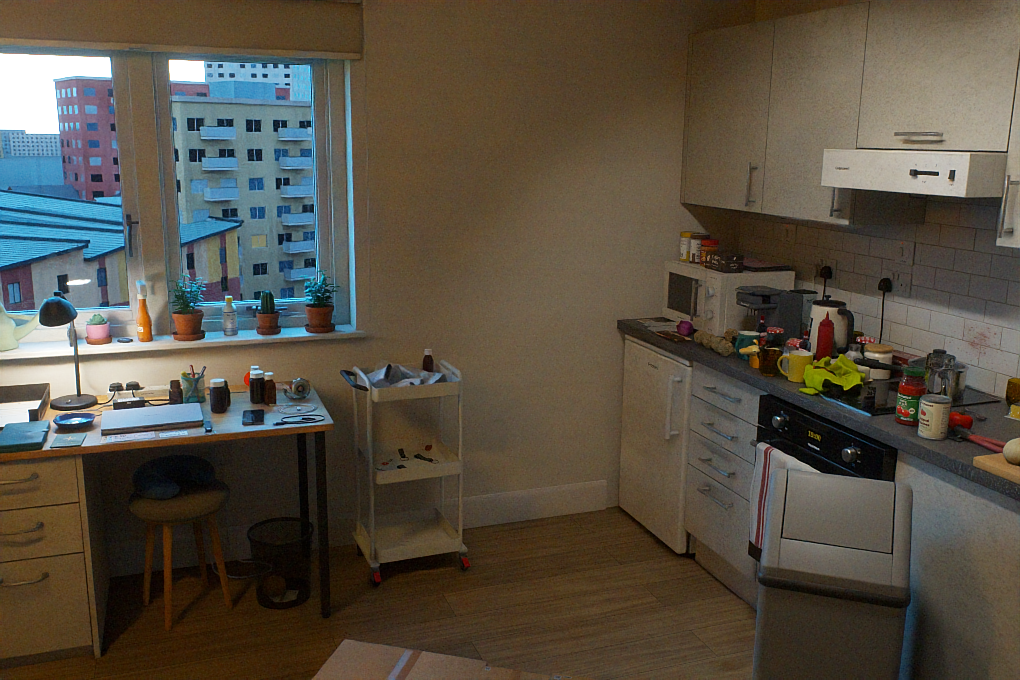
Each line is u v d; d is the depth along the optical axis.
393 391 3.425
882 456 2.596
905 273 3.311
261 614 3.337
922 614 2.548
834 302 3.367
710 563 3.700
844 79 3.090
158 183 3.504
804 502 2.375
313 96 3.672
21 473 2.845
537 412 4.114
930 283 3.216
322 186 3.751
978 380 3.048
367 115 3.587
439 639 3.187
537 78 3.792
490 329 3.953
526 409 4.092
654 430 3.901
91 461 3.179
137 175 3.473
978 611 2.364
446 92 3.675
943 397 2.563
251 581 3.582
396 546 3.697
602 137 3.946
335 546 3.896
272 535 3.790
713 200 3.880
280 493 3.783
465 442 4.023
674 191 4.120
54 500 2.895
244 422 3.101
